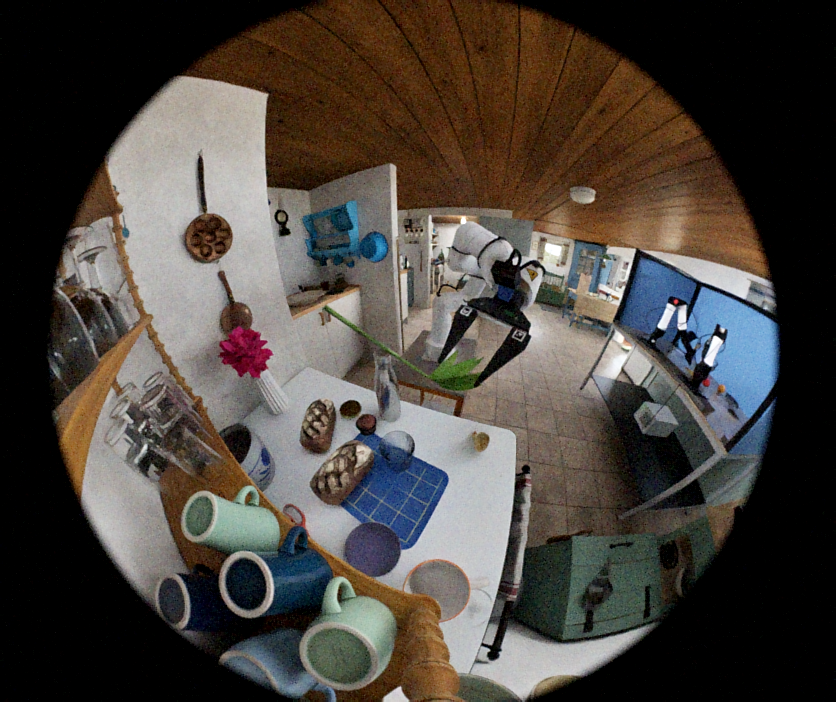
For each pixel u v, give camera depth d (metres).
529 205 1.761
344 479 0.316
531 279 0.288
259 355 0.434
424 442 0.500
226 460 0.204
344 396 0.655
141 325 0.106
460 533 0.288
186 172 0.149
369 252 1.383
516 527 0.332
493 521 0.301
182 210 0.196
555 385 1.724
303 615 0.063
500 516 0.308
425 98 0.352
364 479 0.399
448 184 1.481
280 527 0.146
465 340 0.933
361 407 0.607
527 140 0.529
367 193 1.199
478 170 1.061
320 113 0.369
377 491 0.374
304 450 0.455
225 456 0.209
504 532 0.275
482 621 0.122
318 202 1.371
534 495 0.859
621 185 0.527
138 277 0.148
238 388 0.502
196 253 0.273
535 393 1.650
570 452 1.059
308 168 0.869
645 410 0.842
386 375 0.460
